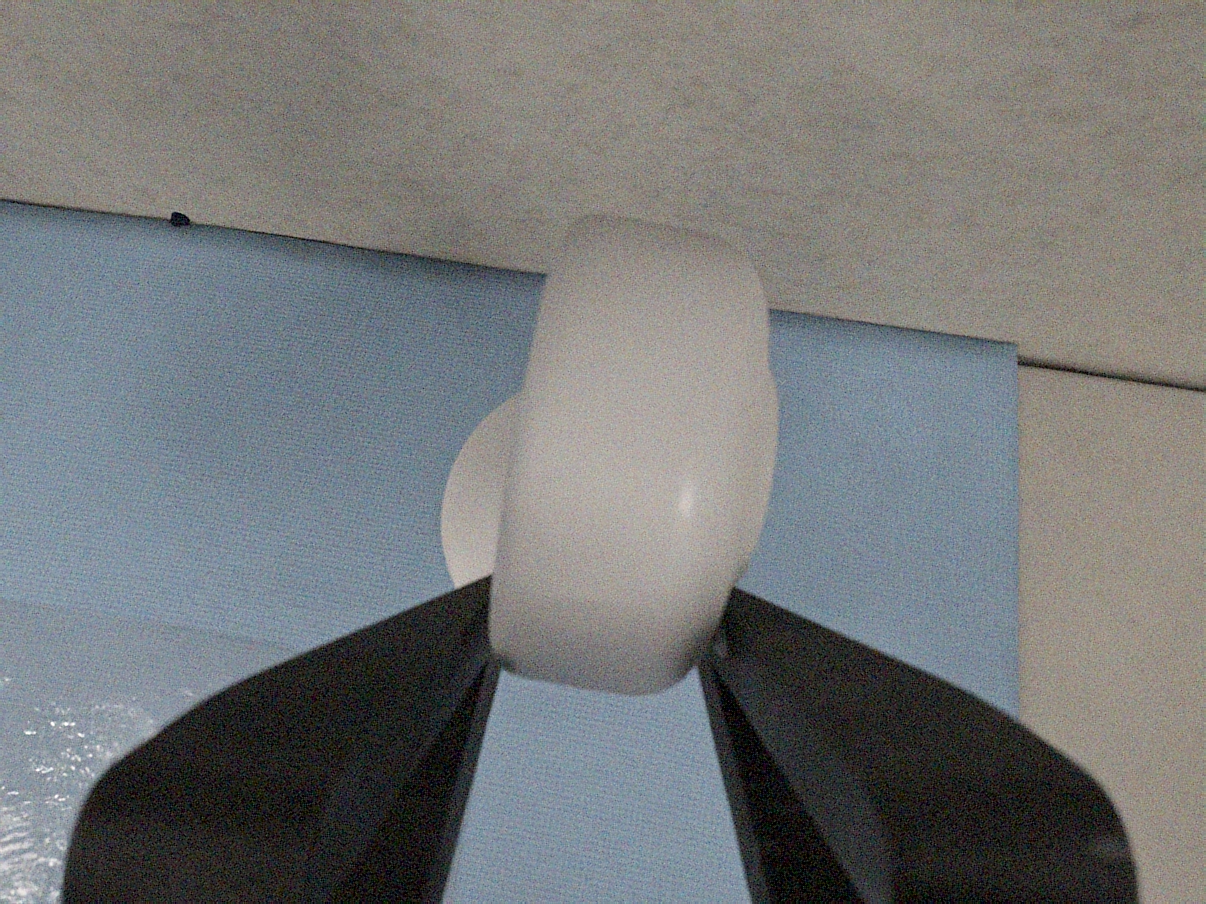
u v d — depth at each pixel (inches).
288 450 10.64
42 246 11.90
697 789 9.03
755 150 8.61
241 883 2.60
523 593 3.68
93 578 10.12
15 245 11.92
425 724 3.76
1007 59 7.10
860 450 10.37
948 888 2.58
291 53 8.60
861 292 10.50
